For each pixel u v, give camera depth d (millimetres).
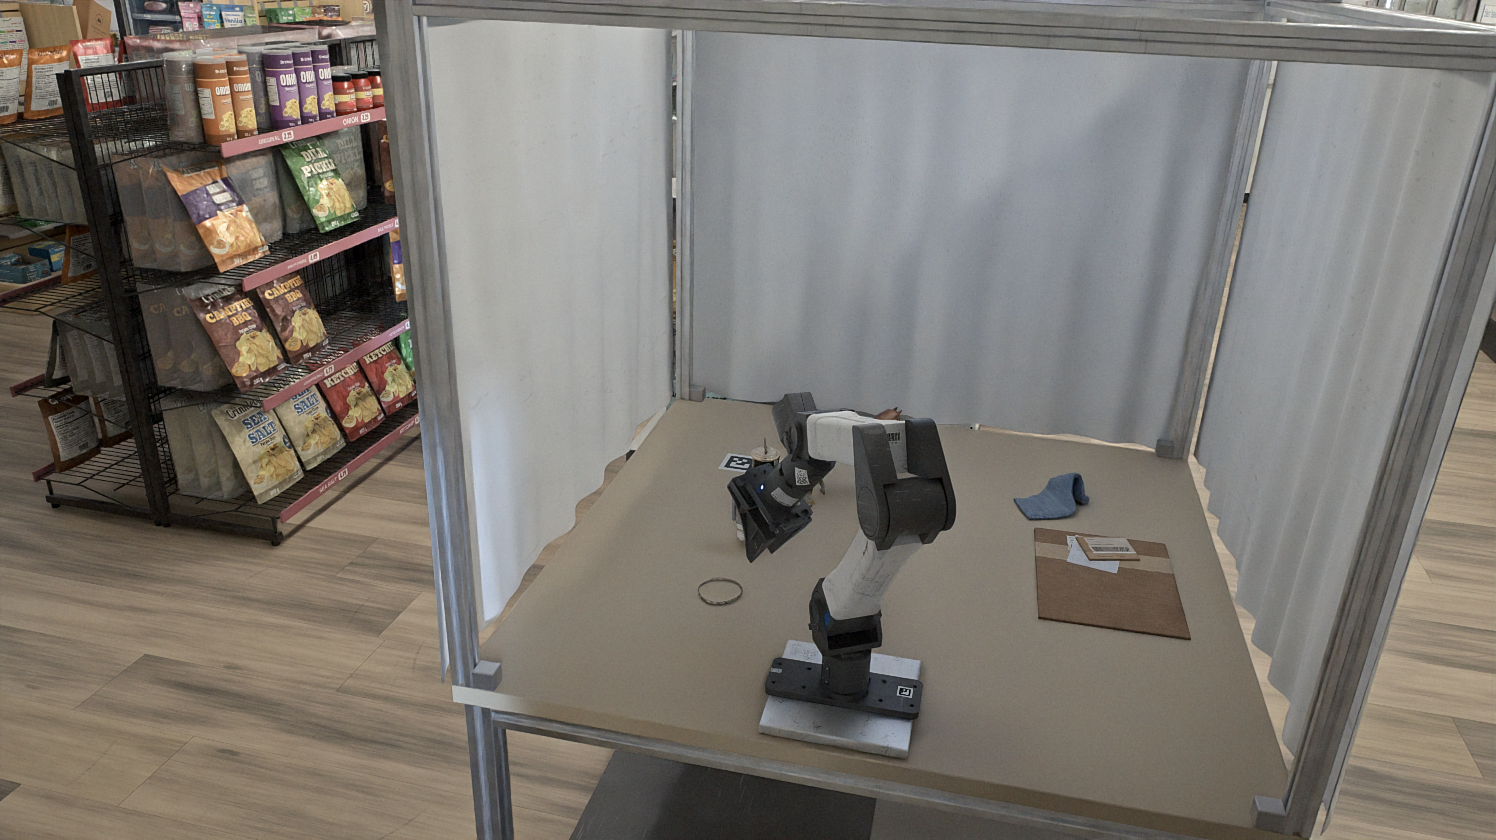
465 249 1368
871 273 2184
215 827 2241
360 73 3372
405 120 1130
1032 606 1637
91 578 3074
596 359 1861
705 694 1419
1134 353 2118
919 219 2124
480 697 1416
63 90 2831
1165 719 1404
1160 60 1918
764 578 1684
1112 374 2149
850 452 1247
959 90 2002
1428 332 991
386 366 3891
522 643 1508
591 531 1800
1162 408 2140
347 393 3671
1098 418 2195
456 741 2503
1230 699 1446
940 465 1165
